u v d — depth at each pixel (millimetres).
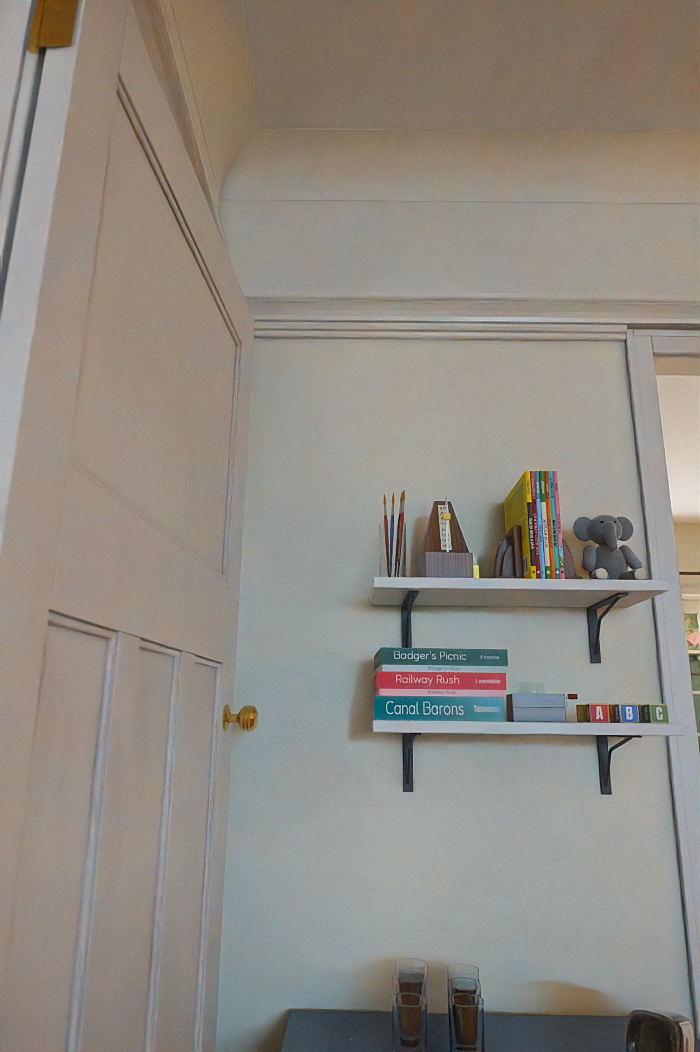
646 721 1488
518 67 1783
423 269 2007
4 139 801
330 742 1661
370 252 2024
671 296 1877
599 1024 1432
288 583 1764
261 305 1912
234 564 1560
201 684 1345
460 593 1572
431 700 1461
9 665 684
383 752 1654
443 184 2074
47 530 759
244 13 1654
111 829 909
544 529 1553
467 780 1636
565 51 1738
